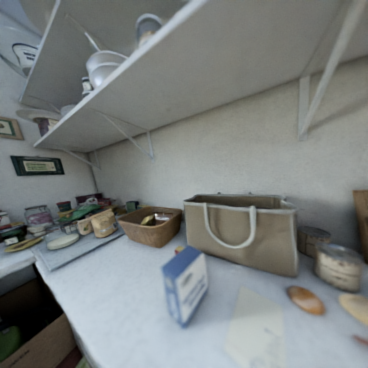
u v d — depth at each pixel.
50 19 0.429
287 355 0.187
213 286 0.307
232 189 0.561
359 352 0.185
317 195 0.420
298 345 0.196
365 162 0.353
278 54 0.296
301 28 0.243
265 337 0.208
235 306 0.258
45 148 0.939
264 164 0.478
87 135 0.736
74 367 0.546
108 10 0.410
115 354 0.201
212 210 0.373
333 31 0.250
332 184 0.396
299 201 0.448
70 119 0.533
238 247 0.334
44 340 0.522
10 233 0.589
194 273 0.250
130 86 0.365
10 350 0.528
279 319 0.231
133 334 0.225
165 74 0.331
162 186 0.779
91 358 0.433
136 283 0.332
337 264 0.271
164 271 0.230
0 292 0.751
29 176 0.866
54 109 0.879
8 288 0.776
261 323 0.227
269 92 0.427
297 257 0.301
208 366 0.182
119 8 0.407
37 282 0.808
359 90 0.333
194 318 0.243
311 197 0.429
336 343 0.196
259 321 0.230
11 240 0.589
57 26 0.442
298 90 0.391
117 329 0.234
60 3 0.386
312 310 0.235
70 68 0.609
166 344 0.209
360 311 0.223
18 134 0.822
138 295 0.298
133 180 0.916
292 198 0.456
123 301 0.286
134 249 0.489
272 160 0.463
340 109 0.356
